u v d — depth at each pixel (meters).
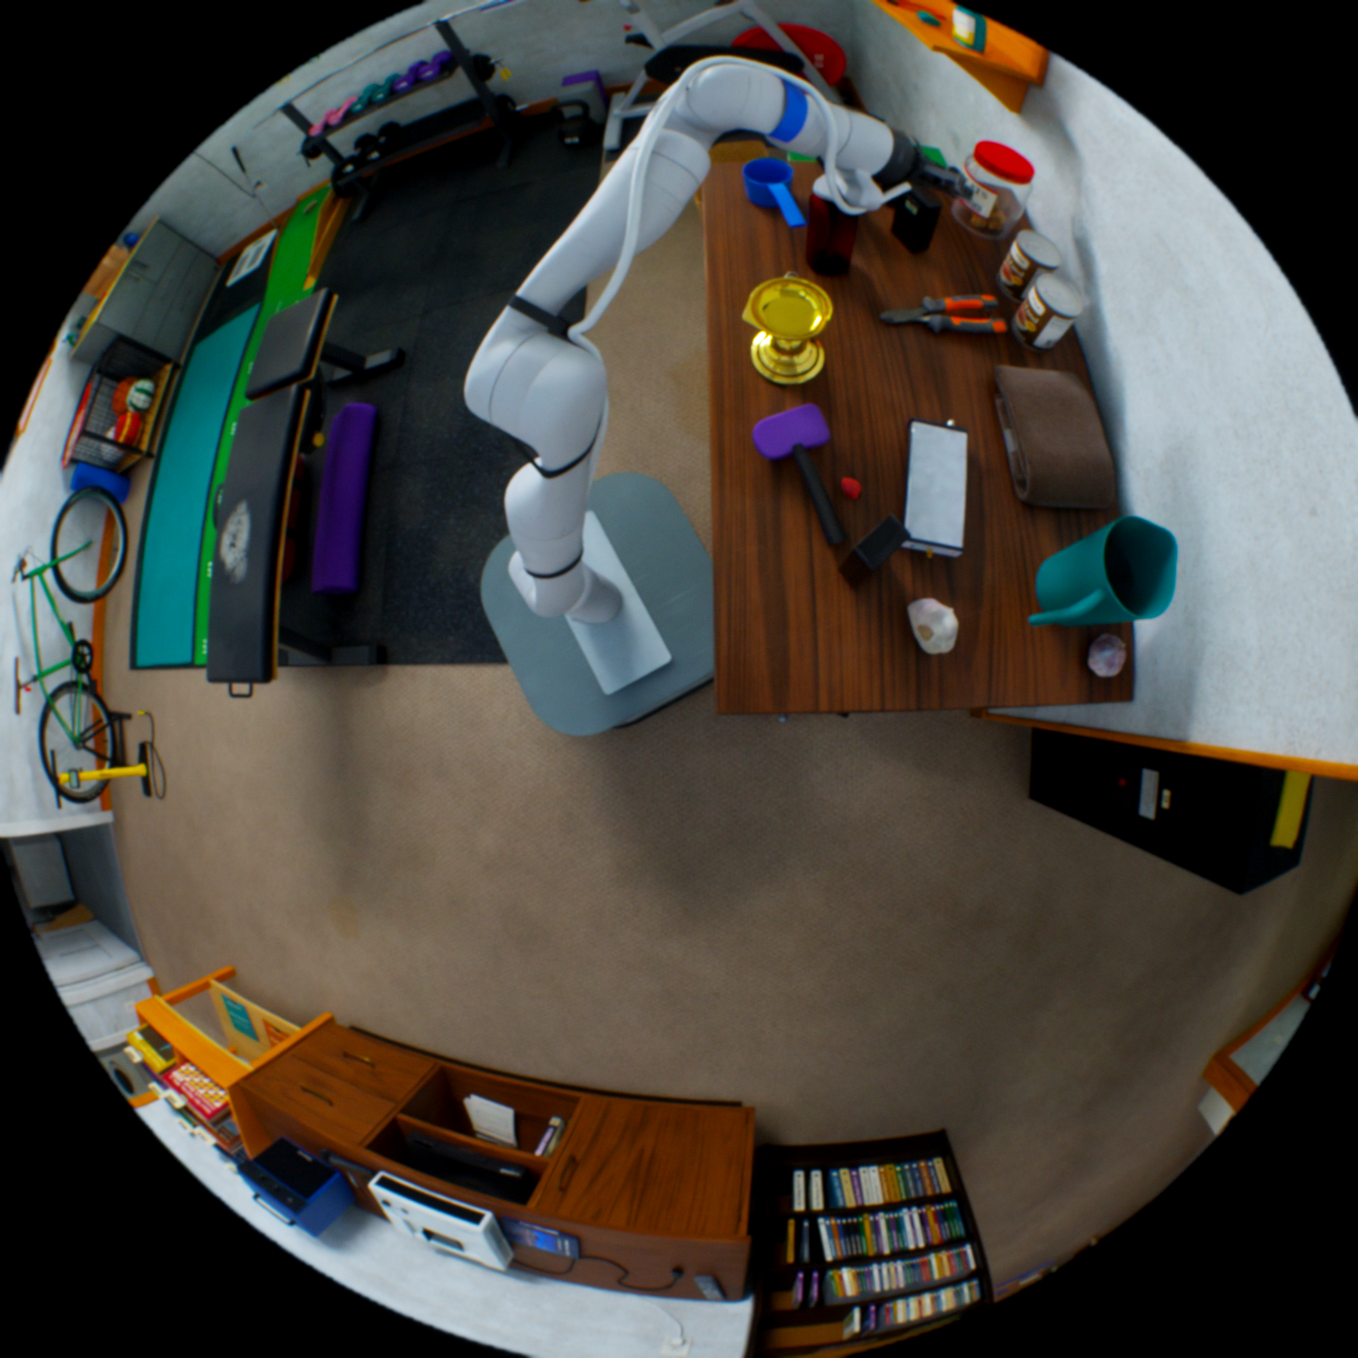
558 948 1.421
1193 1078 1.063
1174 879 1.183
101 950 1.551
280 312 1.141
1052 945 1.240
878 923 1.314
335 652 1.484
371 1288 0.408
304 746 1.552
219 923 1.624
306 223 1.595
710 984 1.364
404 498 1.517
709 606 1.089
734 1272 0.716
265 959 1.581
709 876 1.375
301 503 1.579
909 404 0.664
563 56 1.197
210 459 1.676
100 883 1.847
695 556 1.095
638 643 1.094
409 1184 0.806
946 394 0.657
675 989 1.376
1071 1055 1.199
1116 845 1.225
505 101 1.300
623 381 1.444
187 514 1.685
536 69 1.254
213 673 1.110
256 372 1.138
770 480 0.685
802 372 0.670
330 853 1.530
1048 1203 1.121
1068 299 0.532
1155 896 1.192
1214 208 0.179
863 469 0.670
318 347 1.162
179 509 1.698
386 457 1.534
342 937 1.522
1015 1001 1.246
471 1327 0.400
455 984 1.461
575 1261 0.765
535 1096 1.328
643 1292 0.739
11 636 1.018
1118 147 0.294
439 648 1.483
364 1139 0.914
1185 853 0.616
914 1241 0.778
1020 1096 1.215
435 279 1.548
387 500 1.526
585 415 0.418
